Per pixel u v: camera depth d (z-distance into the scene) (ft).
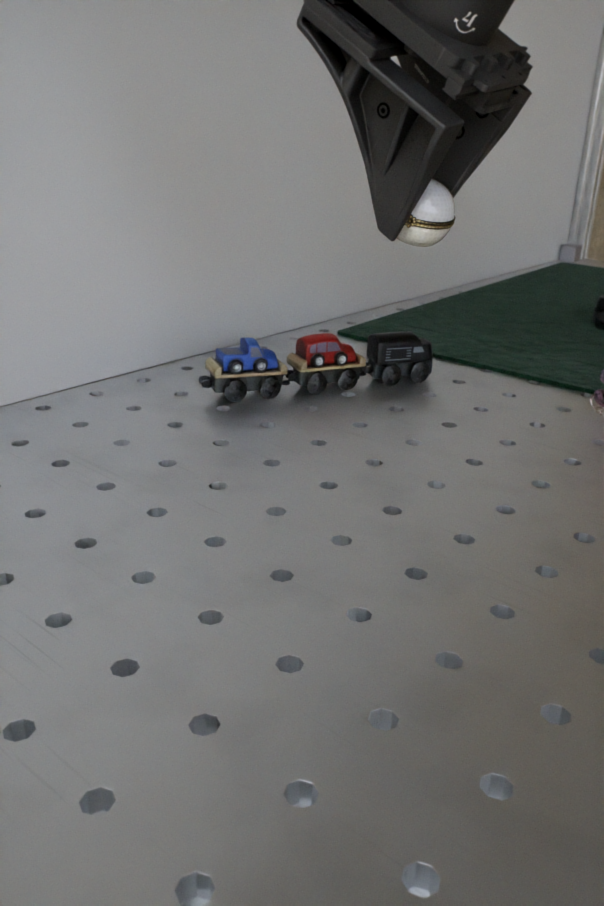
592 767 0.984
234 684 1.106
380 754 0.994
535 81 3.760
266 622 1.243
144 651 1.167
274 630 1.224
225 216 2.498
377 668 1.148
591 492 1.714
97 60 2.012
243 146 2.472
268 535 1.497
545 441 1.978
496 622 1.261
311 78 2.614
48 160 1.988
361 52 1.251
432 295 3.549
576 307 3.348
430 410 2.161
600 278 3.986
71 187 2.059
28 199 1.978
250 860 0.847
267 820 0.896
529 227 4.155
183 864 0.840
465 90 1.231
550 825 0.901
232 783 0.944
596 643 1.219
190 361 2.511
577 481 1.764
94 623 1.226
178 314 2.466
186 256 2.423
